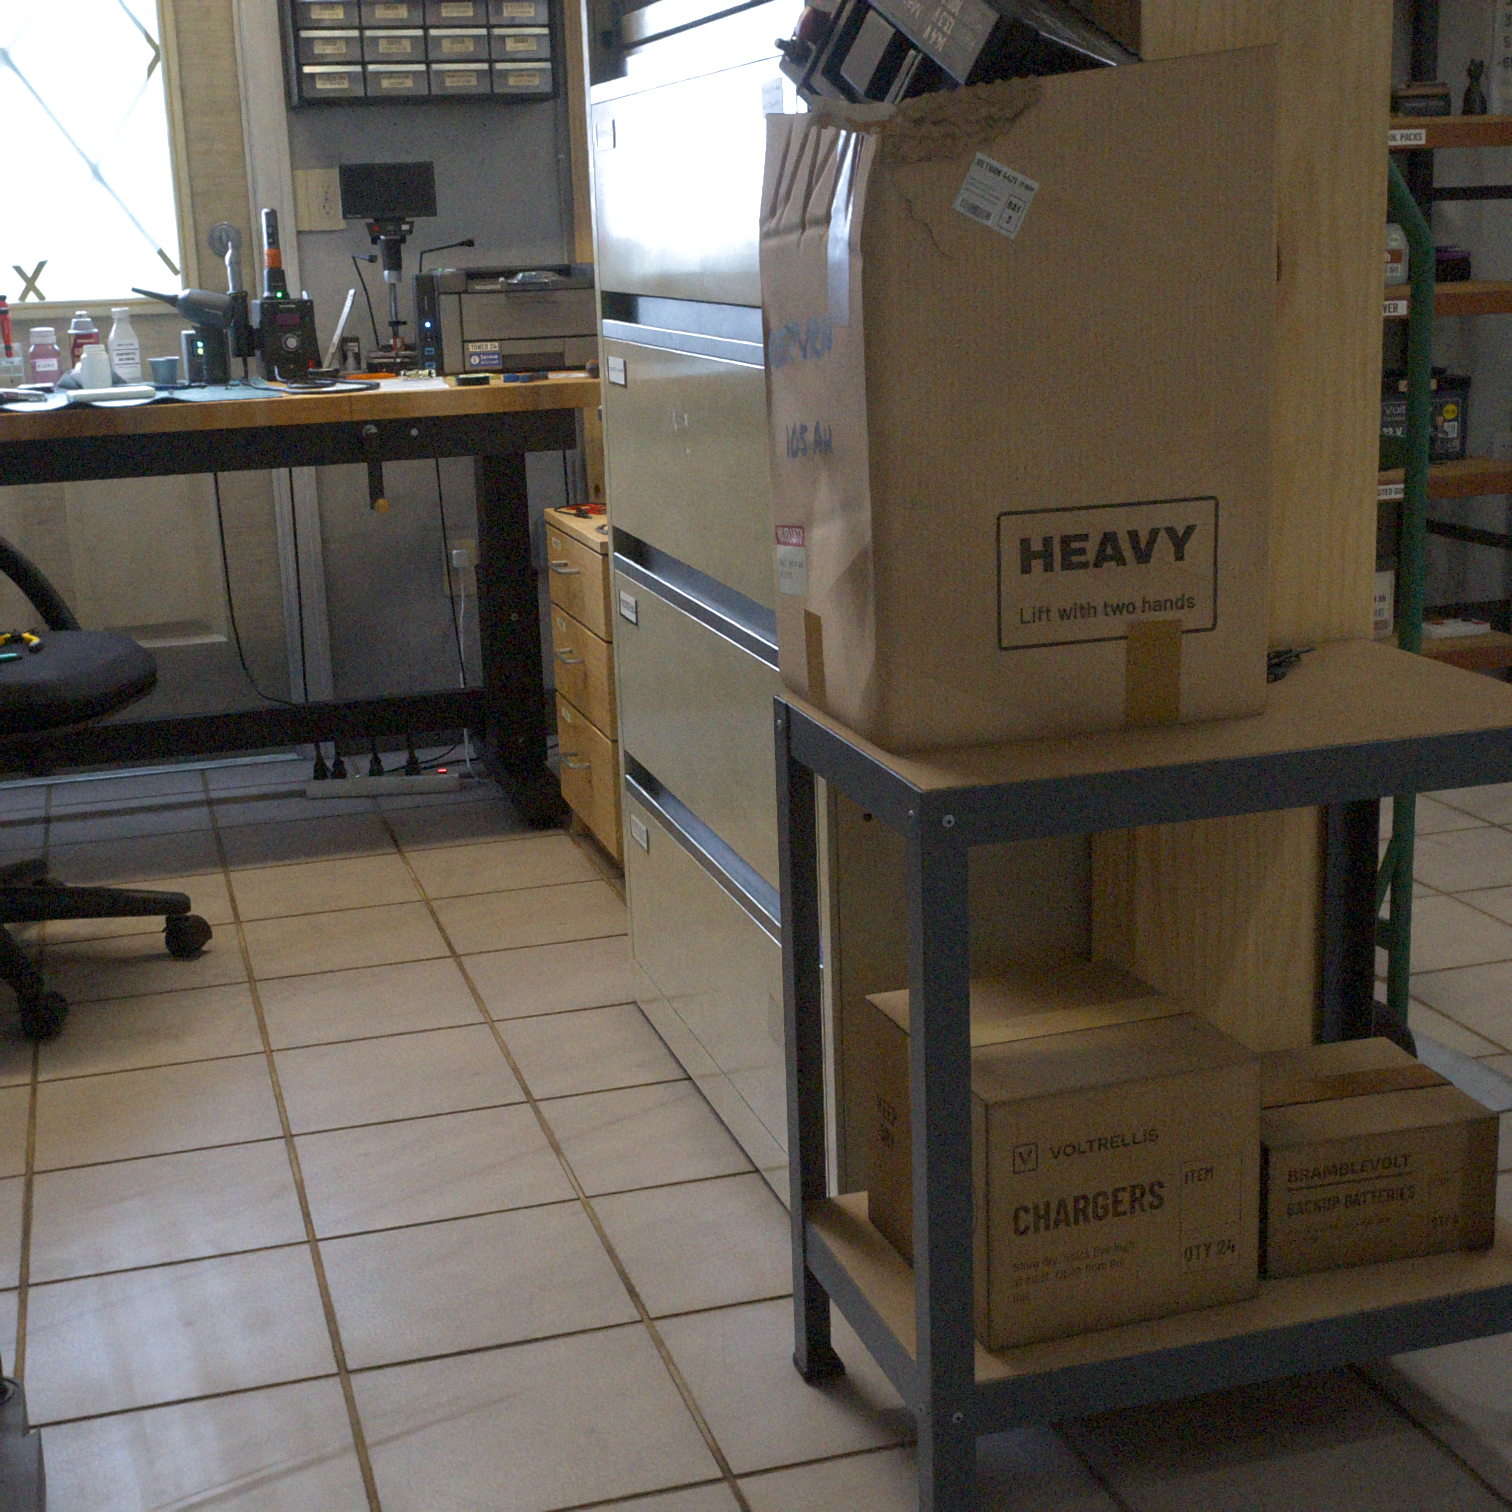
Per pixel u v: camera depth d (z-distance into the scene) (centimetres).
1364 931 219.3
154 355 441.2
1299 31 199.9
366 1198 253.4
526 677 418.4
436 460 443.0
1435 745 175.3
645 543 291.8
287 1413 208.0
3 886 333.4
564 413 387.5
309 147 438.2
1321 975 222.3
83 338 408.4
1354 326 207.8
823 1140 209.0
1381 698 187.7
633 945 308.4
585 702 369.4
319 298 444.9
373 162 442.3
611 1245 239.7
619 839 357.5
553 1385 211.3
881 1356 187.4
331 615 459.2
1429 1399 203.3
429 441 381.9
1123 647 178.3
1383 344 515.1
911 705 174.2
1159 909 214.9
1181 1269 184.5
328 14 418.8
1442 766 176.0
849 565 177.2
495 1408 207.6
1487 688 190.0
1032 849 222.7
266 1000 319.8
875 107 162.5
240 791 439.9
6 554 342.0
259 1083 288.8
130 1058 299.1
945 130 164.6
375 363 417.4
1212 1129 182.5
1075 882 224.9
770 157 188.2
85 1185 259.6
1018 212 167.8
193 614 454.3
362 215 414.6
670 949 286.2
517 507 411.8
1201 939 217.0
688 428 251.4
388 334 450.3
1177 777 169.4
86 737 423.5
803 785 200.6
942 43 169.1
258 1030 307.9
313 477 450.4
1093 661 177.8
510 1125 272.4
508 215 452.0
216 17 431.0
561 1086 284.0
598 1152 263.6
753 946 246.7
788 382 187.1
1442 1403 202.5
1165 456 175.7
